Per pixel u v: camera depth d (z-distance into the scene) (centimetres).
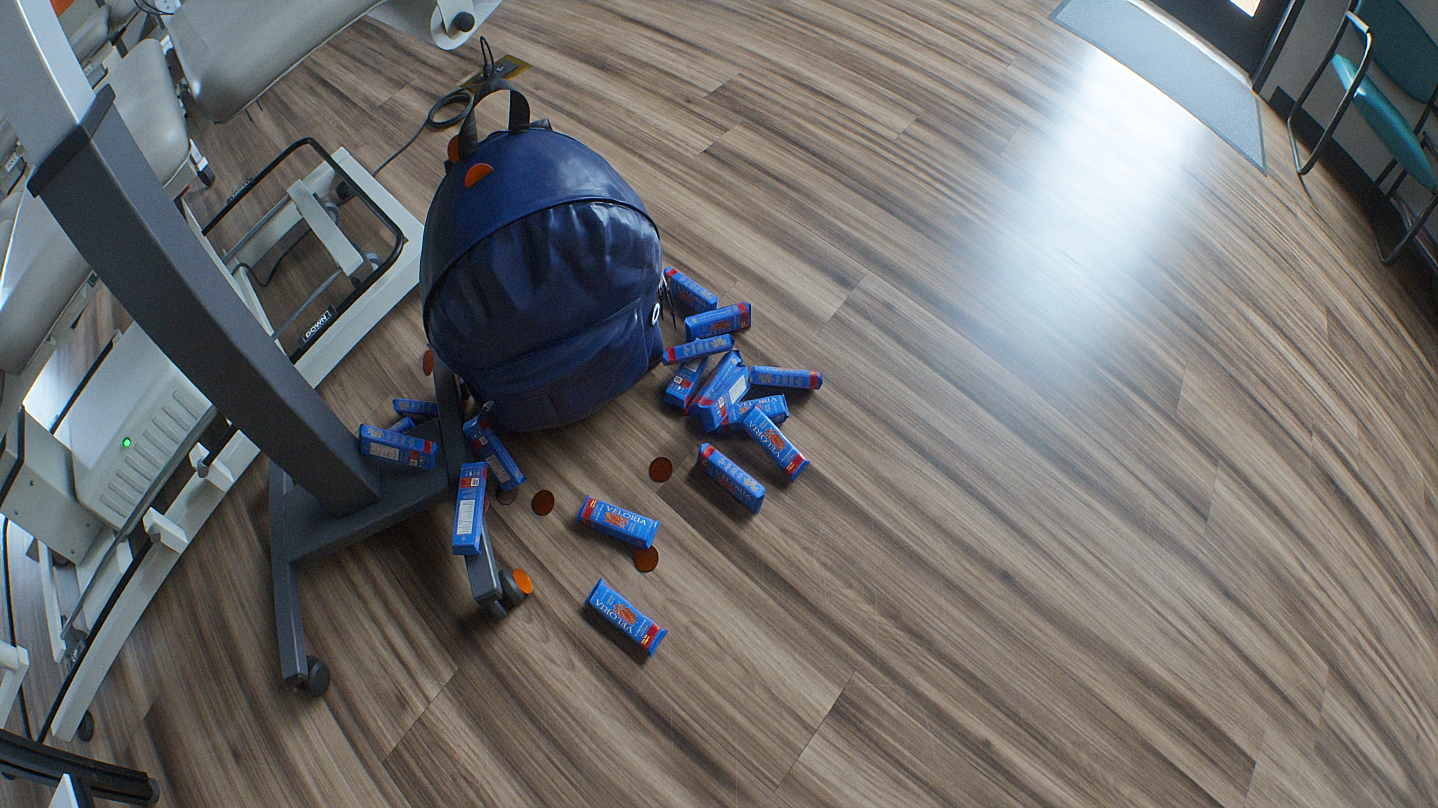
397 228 85.4
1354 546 77.7
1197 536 80.3
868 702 70.7
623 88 129.0
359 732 65.6
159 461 69.3
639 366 81.0
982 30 153.0
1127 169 124.9
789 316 97.8
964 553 79.8
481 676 70.7
